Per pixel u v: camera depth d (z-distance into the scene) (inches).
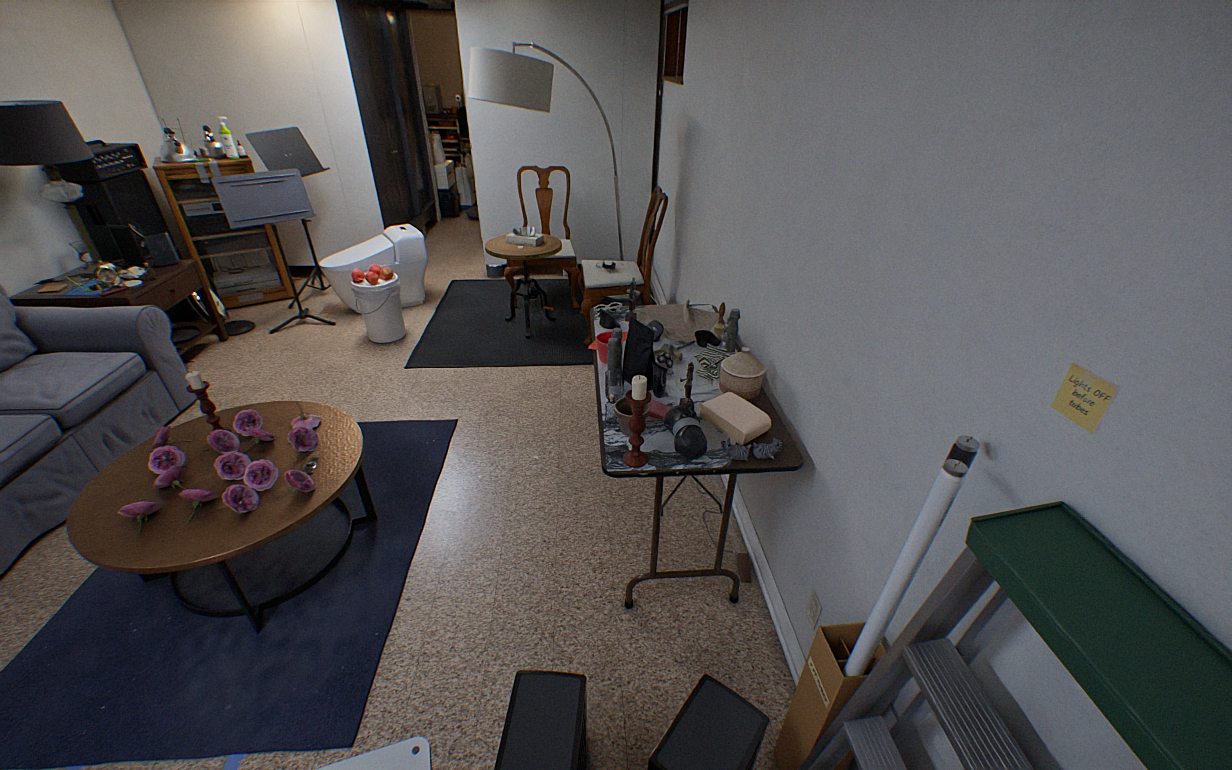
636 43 158.62
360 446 82.86
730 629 76.62
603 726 65.27
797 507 70.38
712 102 108.16
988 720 32.60
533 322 161.79
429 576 83.40
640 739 64.11
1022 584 27.82
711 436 66.92
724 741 50.96
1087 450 29.97
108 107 143.13
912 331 45.37
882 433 50.22
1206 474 24.30
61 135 110.66
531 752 49.87
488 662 71.85
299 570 83.63
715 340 87.28
